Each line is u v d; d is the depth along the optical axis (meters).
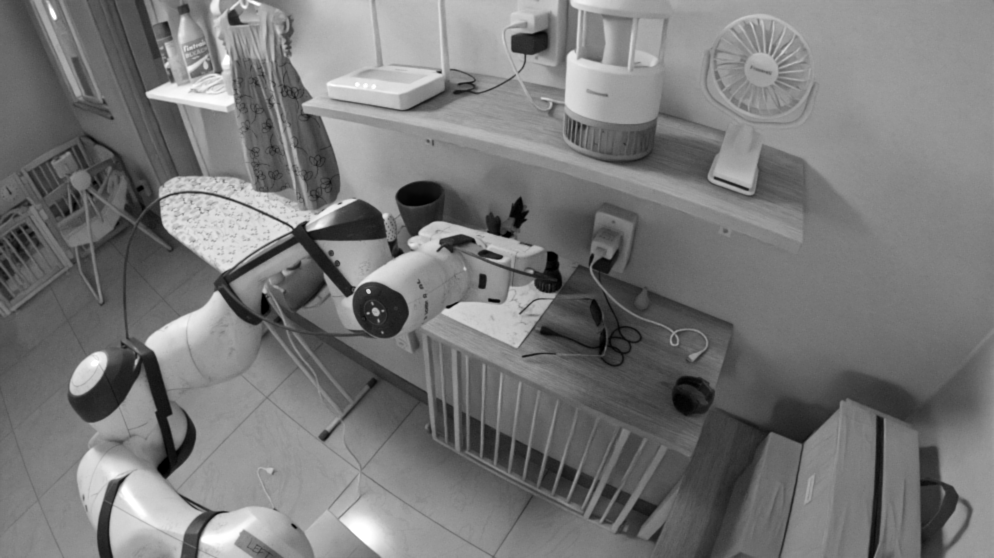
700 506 0.787
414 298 0.499
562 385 0.721
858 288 0.614
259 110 0.847
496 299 0.606
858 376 0.701
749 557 0.555
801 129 0.536
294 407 1.797
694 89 0.593
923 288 0.541
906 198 0.492
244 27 0.698
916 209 0.490
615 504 1.505
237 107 0.837
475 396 1.555
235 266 0.523
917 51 0.381
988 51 0.328
